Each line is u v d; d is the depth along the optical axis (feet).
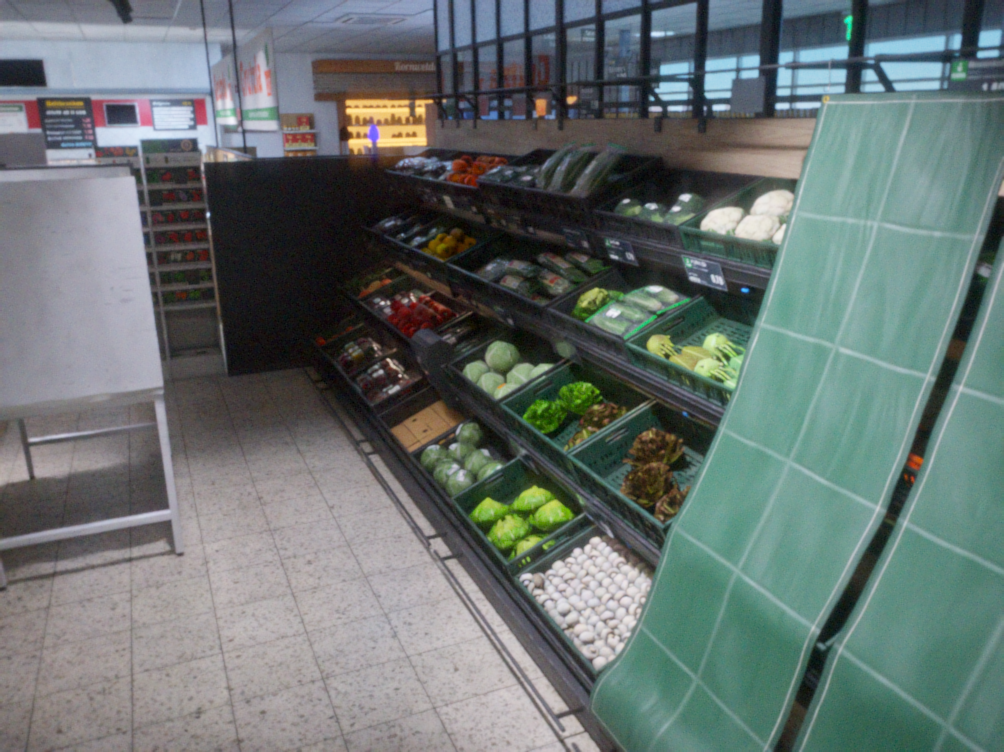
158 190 19.468
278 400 18.961
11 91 47.960
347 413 18.051
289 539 12.686
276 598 11.131
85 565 12.042
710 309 9.932
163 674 9.642
